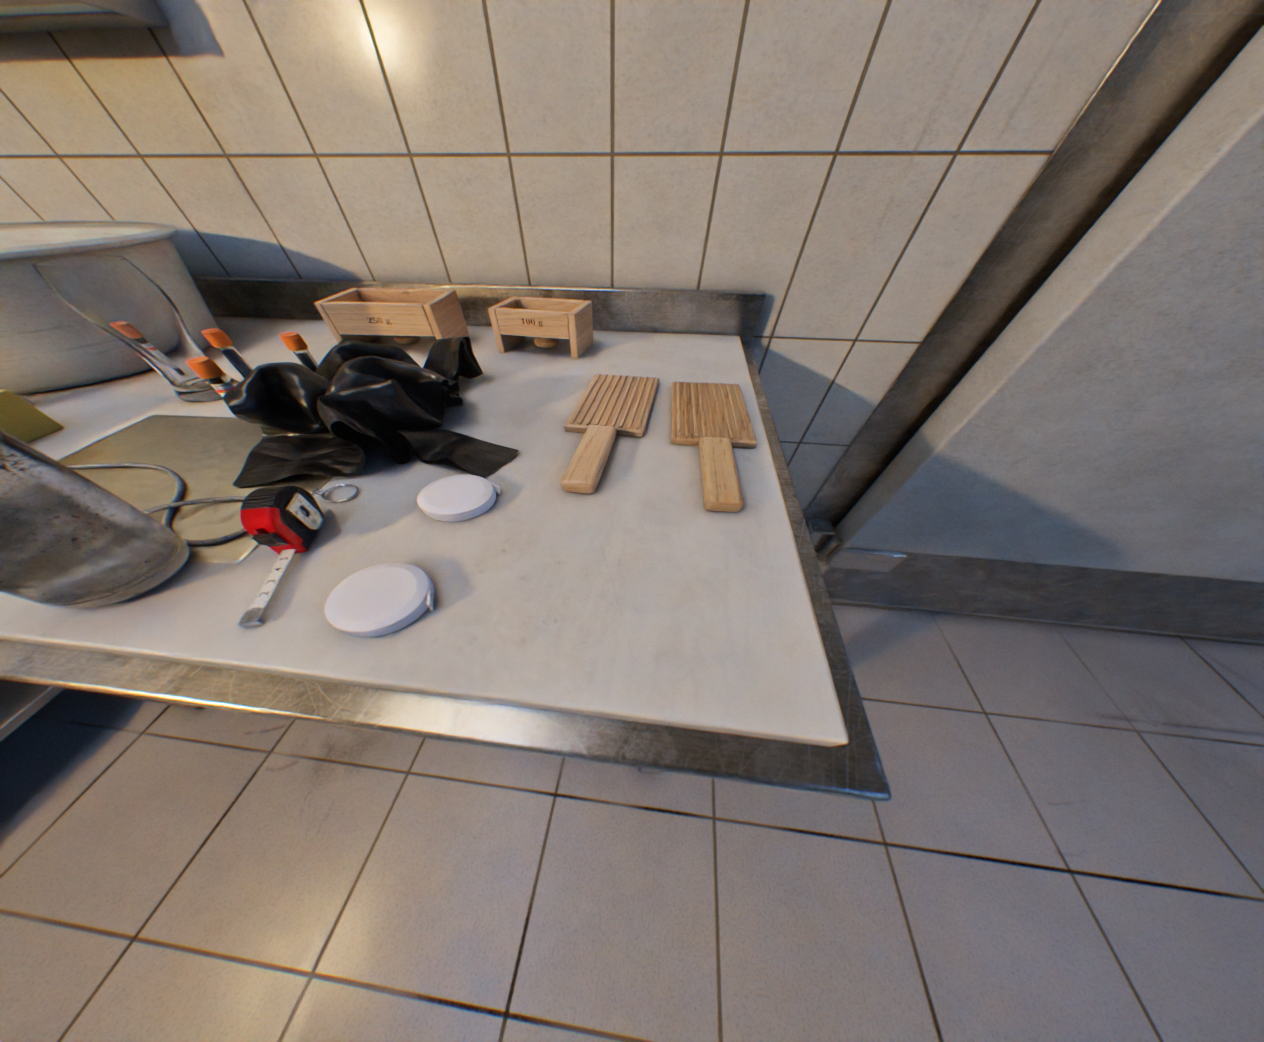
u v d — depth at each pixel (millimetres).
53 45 445
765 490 307
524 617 219
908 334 591
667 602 227
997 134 414
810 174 458
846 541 906
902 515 797
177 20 418
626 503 295
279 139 490
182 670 213
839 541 923
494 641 208
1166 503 687
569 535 269
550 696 186
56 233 550
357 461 333
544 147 466
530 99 435
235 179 531
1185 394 527
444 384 396
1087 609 1005
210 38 426
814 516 966
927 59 380
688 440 352
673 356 531
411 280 614
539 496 301
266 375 319
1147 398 538
